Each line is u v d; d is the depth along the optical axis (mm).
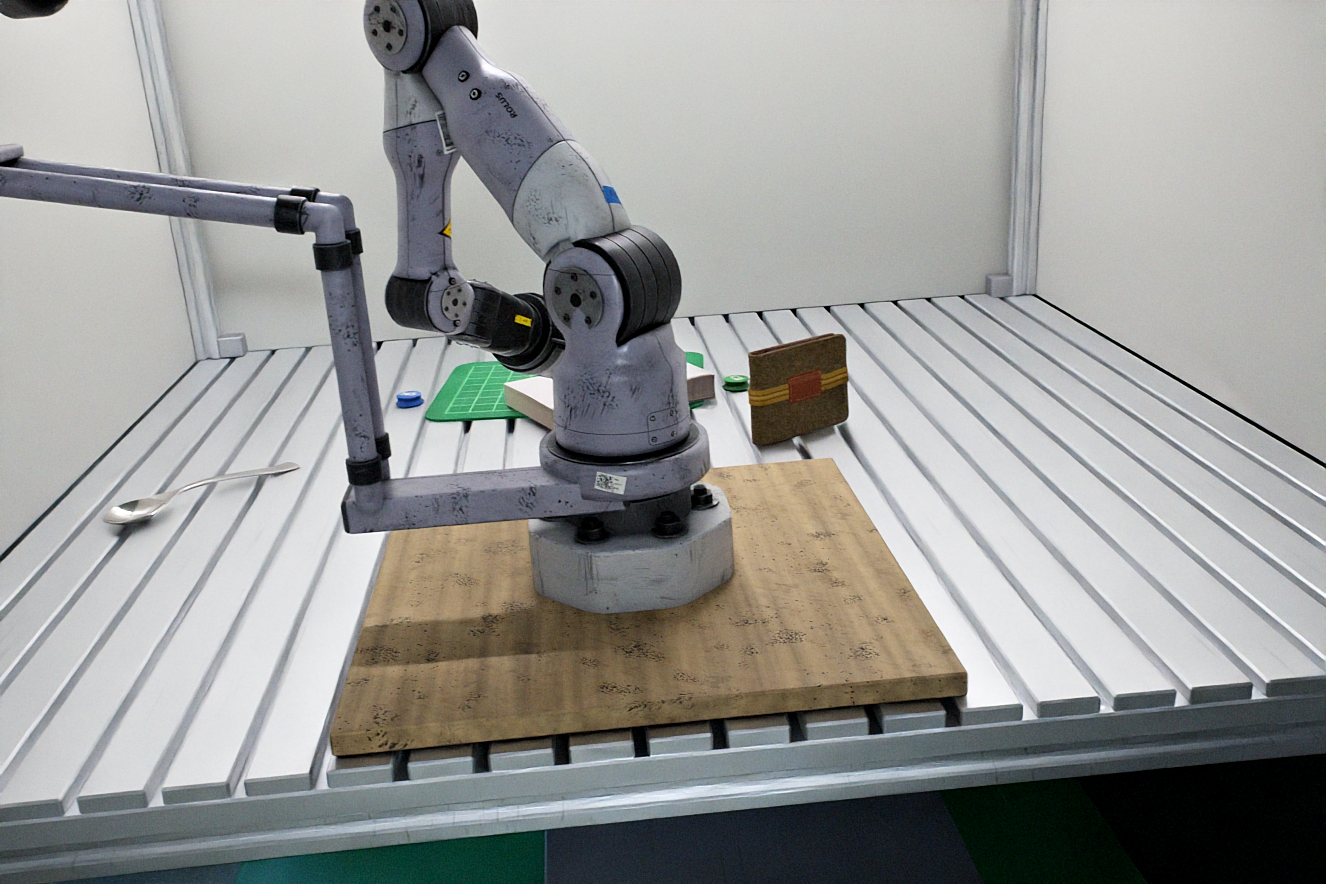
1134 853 1852
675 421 841
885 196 1651
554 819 749
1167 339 1319
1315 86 1029
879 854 1286
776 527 960
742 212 1643
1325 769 2017
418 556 950
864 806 1362
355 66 1547
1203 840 1871
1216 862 1824
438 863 1570
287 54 1536
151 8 1480
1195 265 1247
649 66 1574
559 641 809
